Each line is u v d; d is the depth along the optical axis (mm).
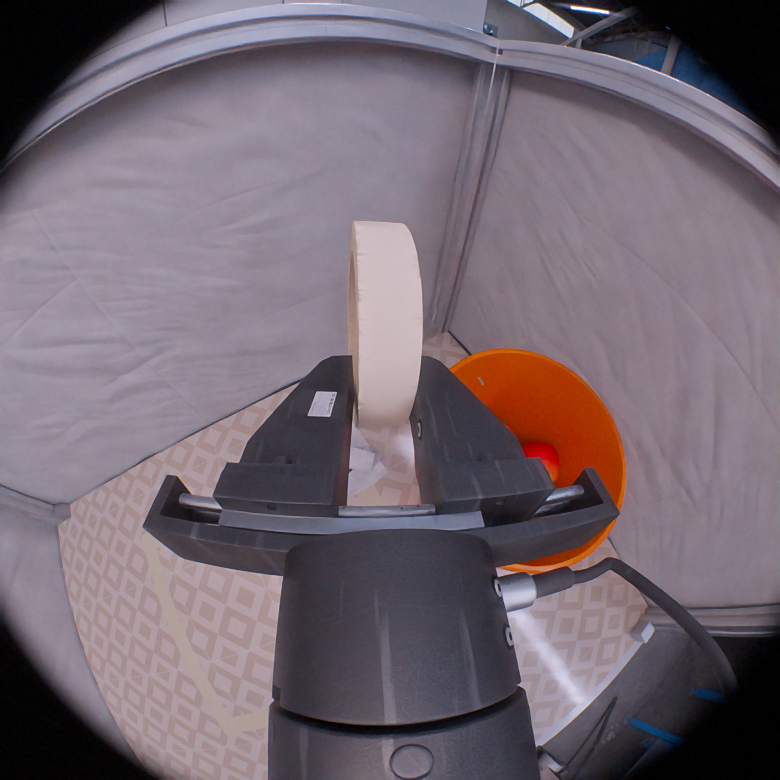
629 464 361
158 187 185
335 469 72
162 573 364
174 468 481
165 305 298
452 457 86
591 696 259
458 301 619
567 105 190
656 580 327
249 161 225
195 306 333
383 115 248
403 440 552
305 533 64
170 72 93
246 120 183
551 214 316
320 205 323
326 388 112
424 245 491
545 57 142
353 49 158
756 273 108
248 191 255
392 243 100
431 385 116
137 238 209
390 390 109
